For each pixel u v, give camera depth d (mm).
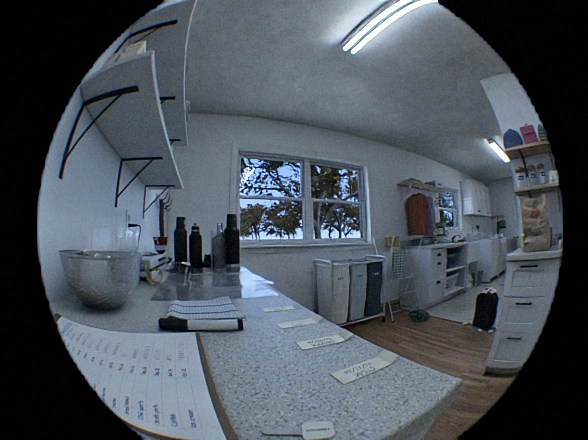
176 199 2242
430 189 3424
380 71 1689
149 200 1391
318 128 2965
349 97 2208
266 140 2674
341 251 2977
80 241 427
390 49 1348
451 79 1516
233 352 249
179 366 185
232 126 2517
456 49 1030
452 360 1358
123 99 378
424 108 2217
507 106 1088
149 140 662
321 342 283
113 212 729
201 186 2357
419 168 3747
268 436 105
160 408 104
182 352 218
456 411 680
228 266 1031
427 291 2854
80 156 375
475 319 1858
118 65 237
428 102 2067
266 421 125
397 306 3247
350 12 984
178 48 537
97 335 182
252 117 2617
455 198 4386
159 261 811
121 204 827
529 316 677
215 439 88
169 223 2200
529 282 761
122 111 430
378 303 2652
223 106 2295
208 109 2308
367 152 3265
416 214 3223
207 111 2349
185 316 347
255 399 155
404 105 2237
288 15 1051
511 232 4255
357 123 2819
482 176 4587
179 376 166
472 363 1173
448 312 2557
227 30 1138
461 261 3425
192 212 2307
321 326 348
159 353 202
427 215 3049
